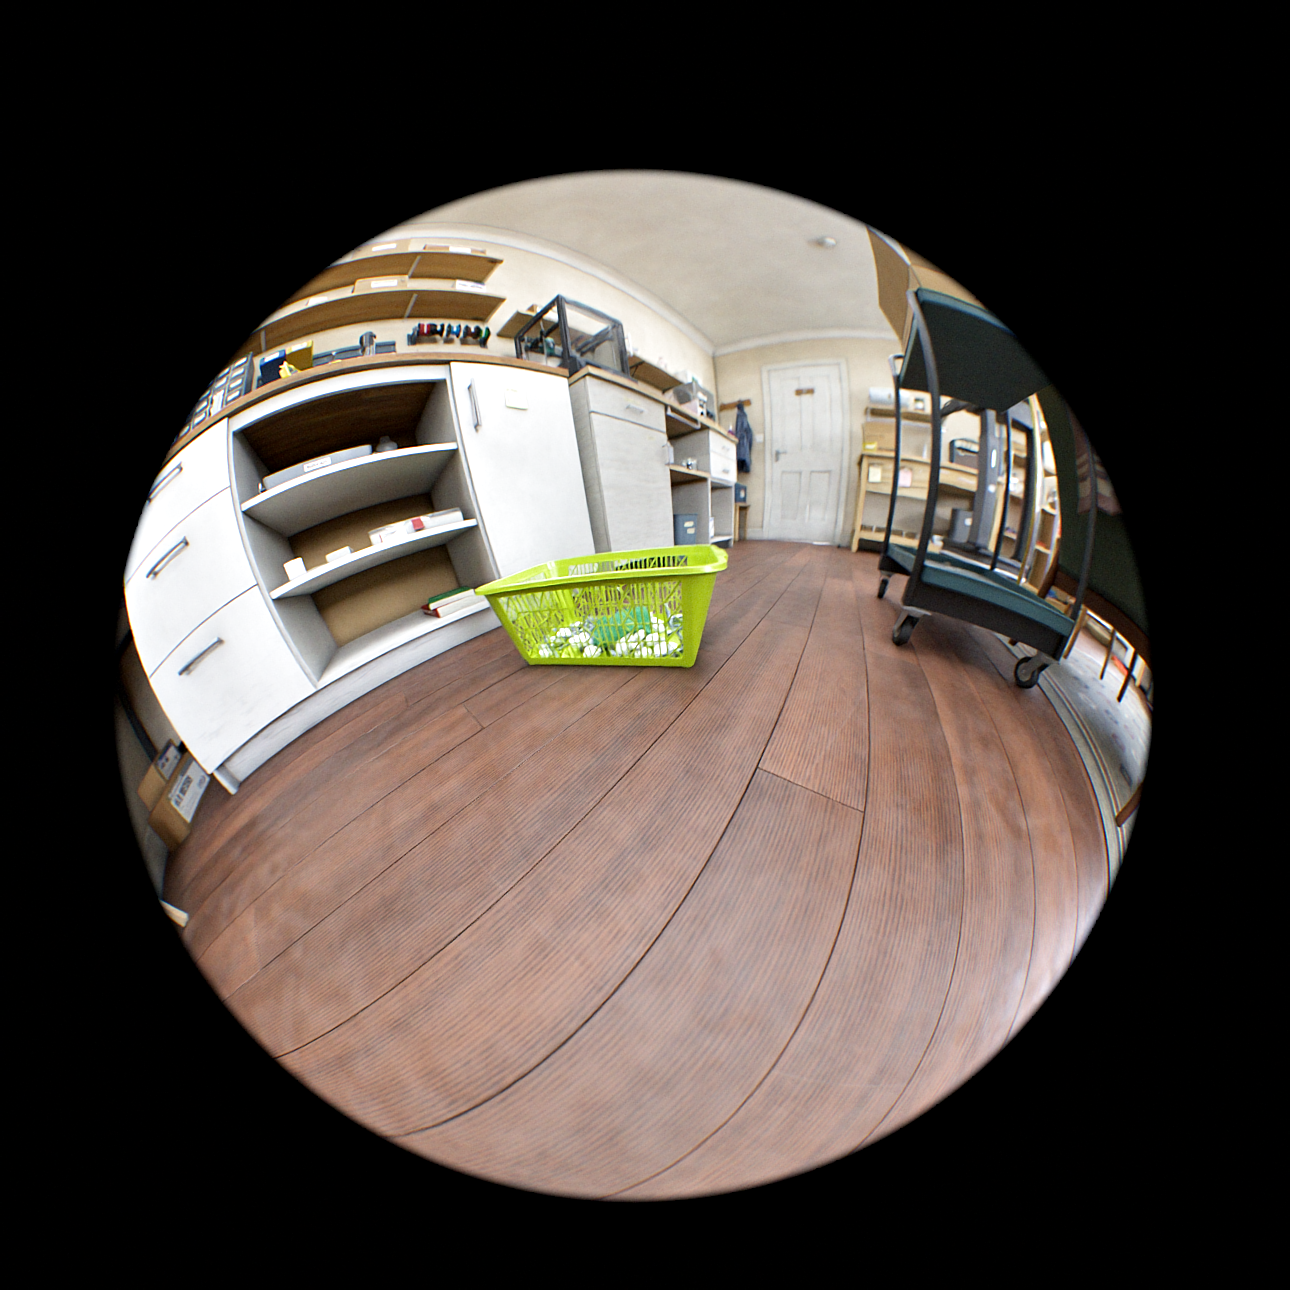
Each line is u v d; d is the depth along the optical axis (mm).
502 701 449
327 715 490
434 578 951
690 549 585
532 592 410
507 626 481
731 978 121
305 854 184
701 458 1375
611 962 141
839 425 1538
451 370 364
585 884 194
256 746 321
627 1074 71
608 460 830
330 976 79
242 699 261
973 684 304
